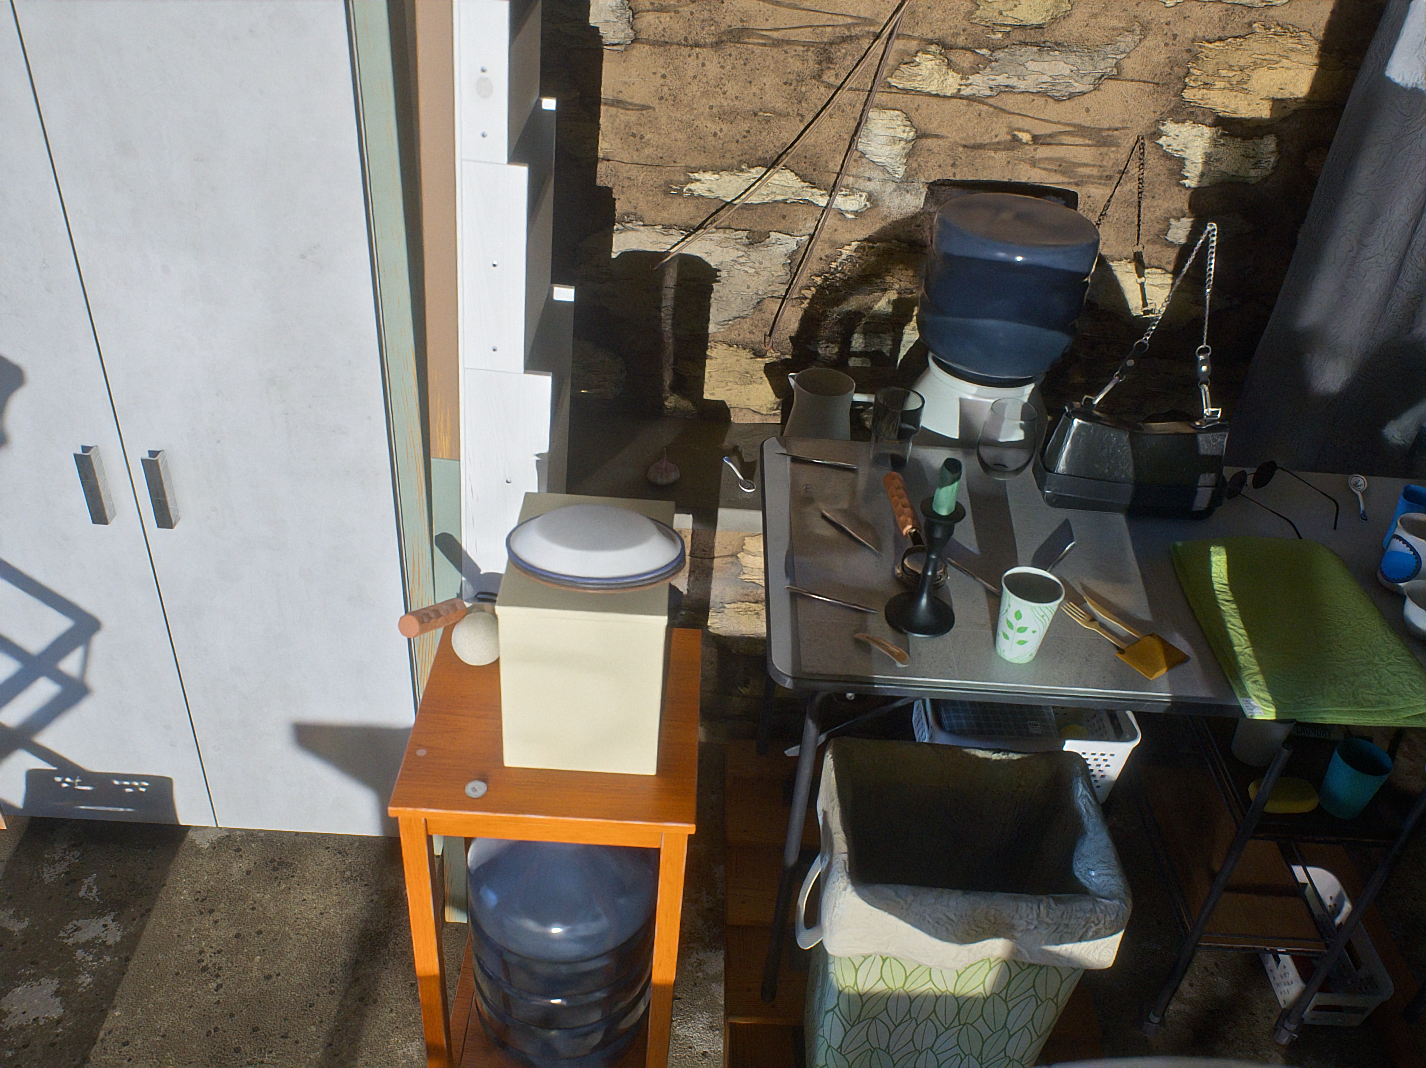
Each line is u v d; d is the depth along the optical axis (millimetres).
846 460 1963
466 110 1280
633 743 1397
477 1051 1798
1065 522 1859
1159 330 2260
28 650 1924
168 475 1720
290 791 2106
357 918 2076
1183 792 2117
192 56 1392
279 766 2070
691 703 1532
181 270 1545
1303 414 2189
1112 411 2363
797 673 1534
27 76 1408
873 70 2010
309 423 1674
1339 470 2302
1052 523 1854
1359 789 1700
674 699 1536
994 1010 1581
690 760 1452
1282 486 2000
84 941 2002
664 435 2341
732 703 2428
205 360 1619
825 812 1609
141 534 1788
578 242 2186
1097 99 2040
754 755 2404
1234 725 1891
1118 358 2302
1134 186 2120
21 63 1399
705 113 2058
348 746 2040
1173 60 2004
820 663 1548
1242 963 2132
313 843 2199
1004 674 1557
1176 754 2152
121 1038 1870
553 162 1572
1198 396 2345
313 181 1475
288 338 1599
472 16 1225
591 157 2099
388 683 1955
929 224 2165
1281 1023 1976
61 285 1559
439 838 2168
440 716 1482
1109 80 2024
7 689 1973
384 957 2018
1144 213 2151
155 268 1544
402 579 1837
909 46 1992
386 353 1639
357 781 2089
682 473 2234
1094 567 1767
